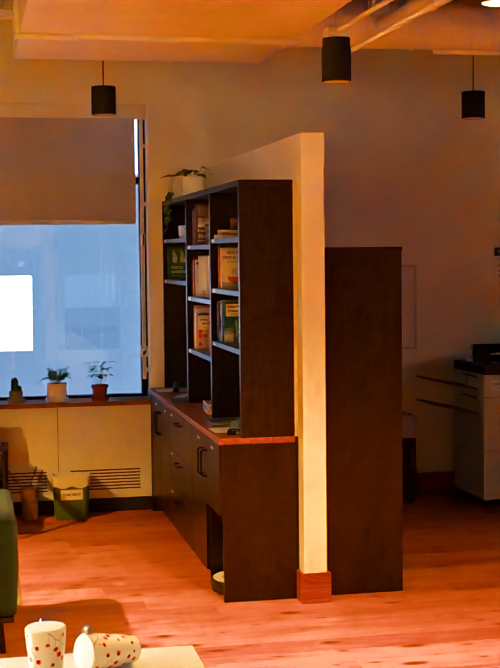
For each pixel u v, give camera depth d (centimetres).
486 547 824.6
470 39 735.8
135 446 953.8
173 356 967.2
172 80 959.4
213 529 737.1
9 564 607.0
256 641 629.8
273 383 698.7
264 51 724.2
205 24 637.3
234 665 593.3
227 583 699.8
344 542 713.0
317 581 696.9
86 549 831.3
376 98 989.7
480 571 762.8
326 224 987.6
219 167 905.1
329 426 707.8
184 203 923.2
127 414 951.3
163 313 967.5
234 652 612.7
